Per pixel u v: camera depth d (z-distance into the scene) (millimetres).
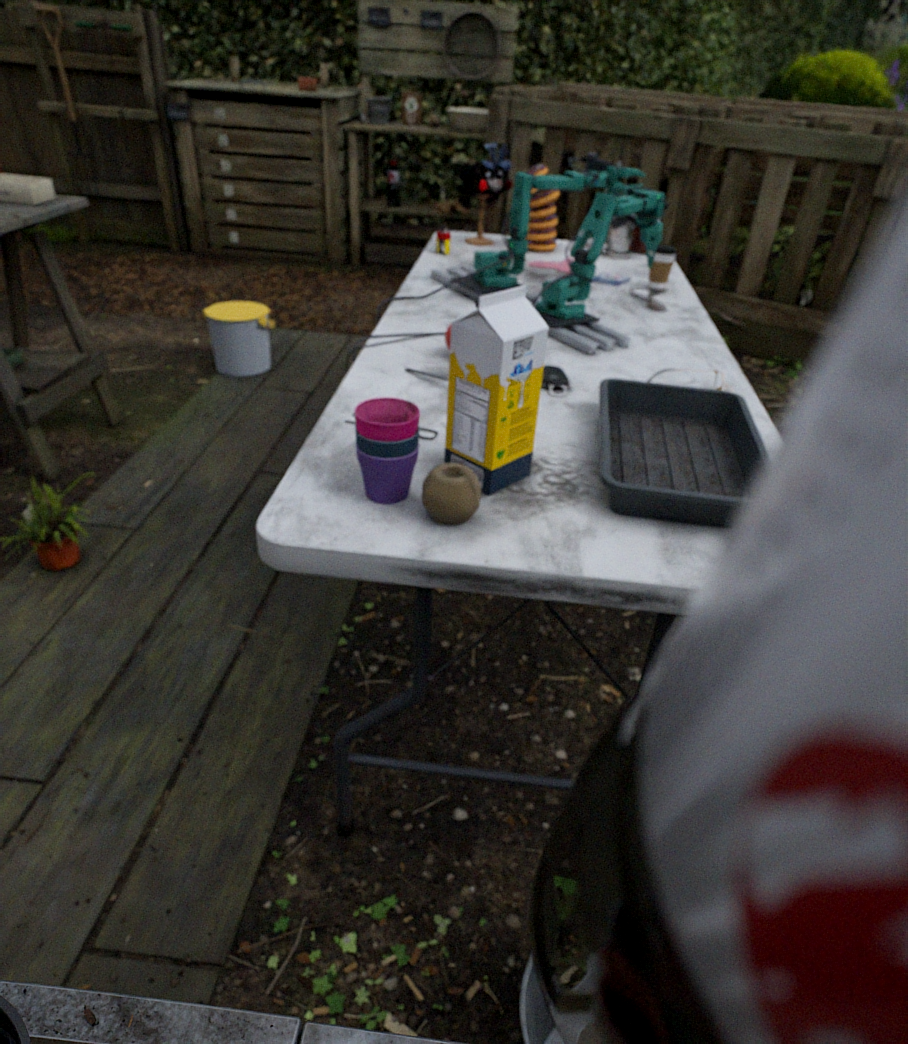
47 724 1548
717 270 3621
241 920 1236
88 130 4556
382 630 1851
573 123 3632
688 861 60
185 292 4106
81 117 4517
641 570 877
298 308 3949
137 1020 403
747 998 55
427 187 5831
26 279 4143
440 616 1906
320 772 1489
